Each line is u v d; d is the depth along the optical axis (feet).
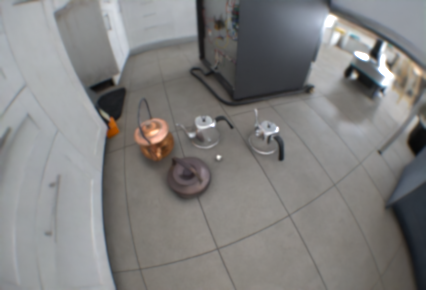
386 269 0.890
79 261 0.741
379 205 1.621
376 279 0.866
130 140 2.554
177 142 2.507
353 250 1.304
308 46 2.453
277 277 1.290
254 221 1.741
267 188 2.005
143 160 2.294
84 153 1.456
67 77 1.236
